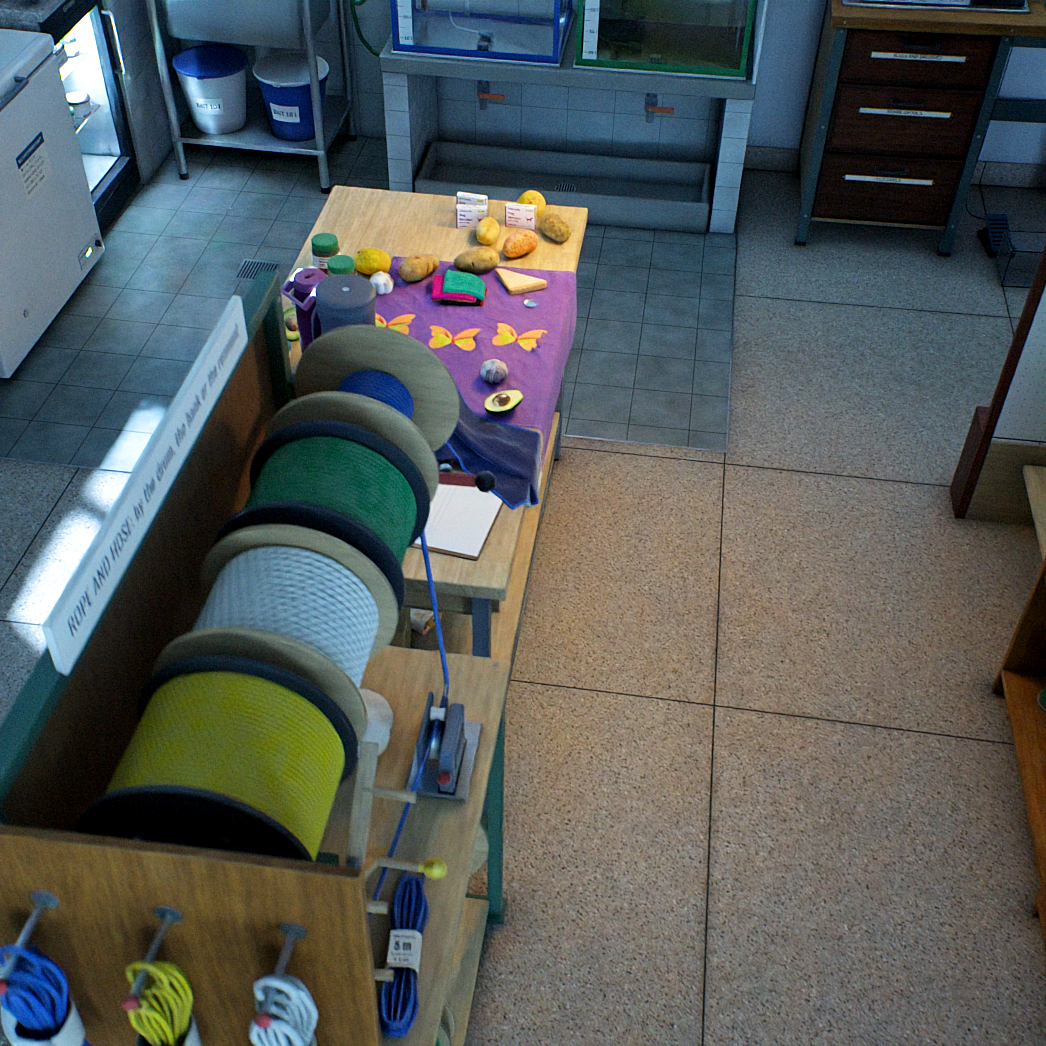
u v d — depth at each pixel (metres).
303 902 1.186
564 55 4.909
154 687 1.413
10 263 4.231
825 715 3.357
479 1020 2.740
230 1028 1.373
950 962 2.860
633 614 3.613
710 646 3.528
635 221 5.168
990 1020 2.767
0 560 3.738
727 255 5.044
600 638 3.543
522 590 3.397
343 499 1.597
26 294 4.351
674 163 5.341
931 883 3.001
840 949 2.874
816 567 3.764
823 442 4.196
